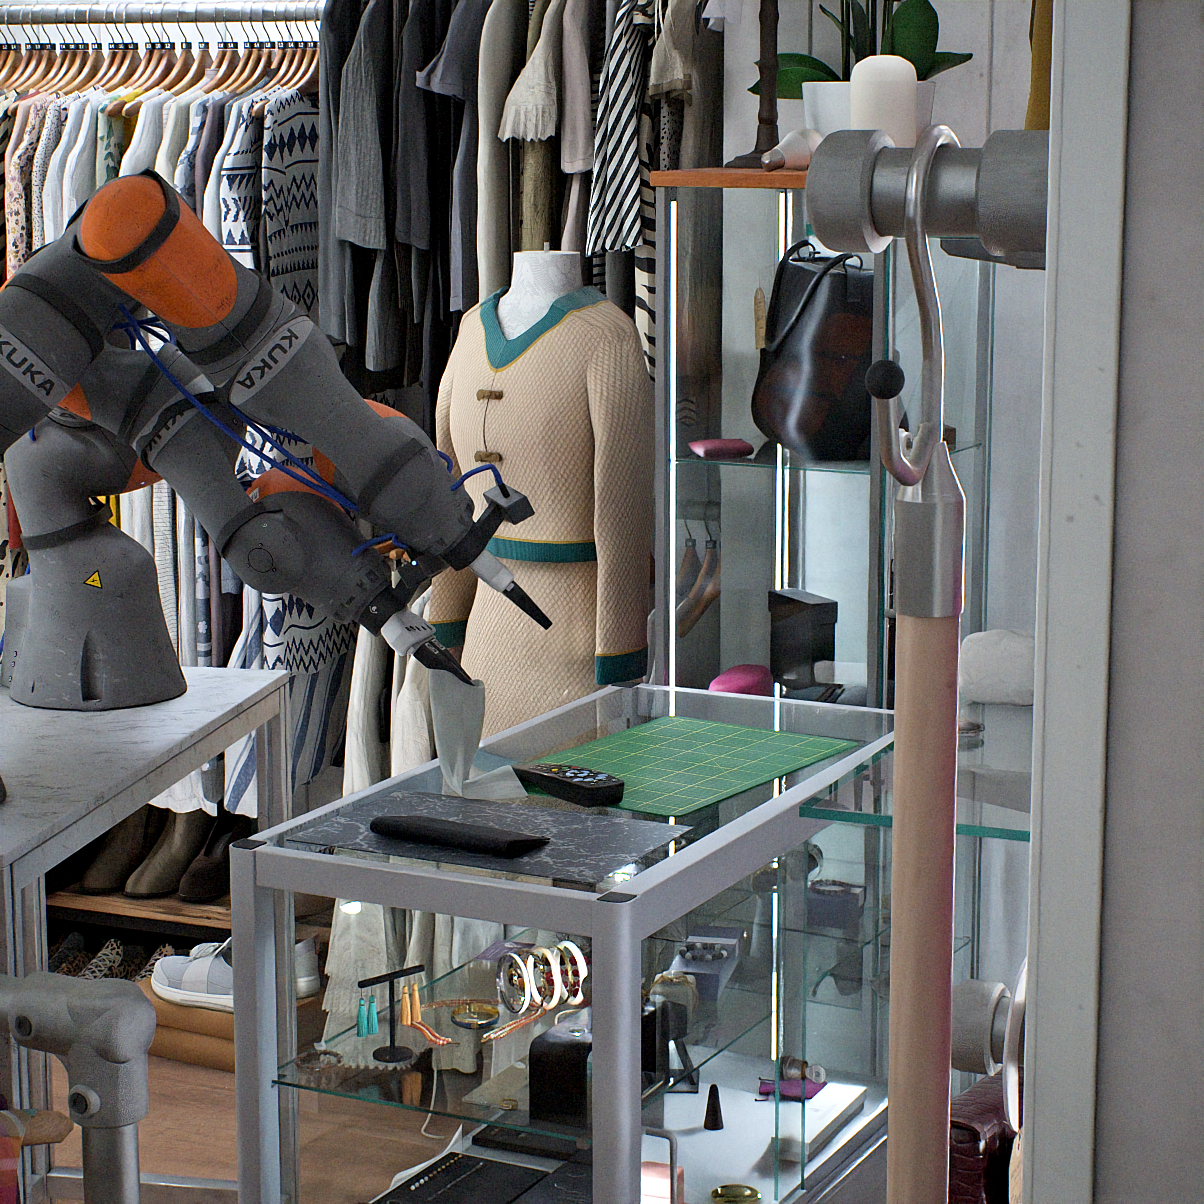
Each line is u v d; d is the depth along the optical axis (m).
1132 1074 1.000
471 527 3.332
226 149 4.584
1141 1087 1.000
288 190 4.671
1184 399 0.952
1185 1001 0.988
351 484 3.219
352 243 4.599
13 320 3.116
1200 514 0.956
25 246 4.764
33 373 3.120
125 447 3.640
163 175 4.631
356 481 3.215
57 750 3.478
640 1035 2.946
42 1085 4.116
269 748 3.950
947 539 1.063
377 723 4.753
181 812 4.828
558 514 4.062
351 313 4.533
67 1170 4.156
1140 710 0.976
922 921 1.091
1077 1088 1.006
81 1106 1.638
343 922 4.760
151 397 3.289
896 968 1.101
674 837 3.140
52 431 3.669
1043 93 1.670
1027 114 1.682
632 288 4.465
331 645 4.928
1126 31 0.935
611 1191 2.951
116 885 5.306
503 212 4.407
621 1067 2.925
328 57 4.461
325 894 3.065
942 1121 1.110
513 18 4.394
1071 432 0.966
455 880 2.982
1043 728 0.988
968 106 4.130
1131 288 0.953
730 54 4.268
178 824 5.347
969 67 4.119
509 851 3.054
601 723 3.892
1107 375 0.957
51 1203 4.173
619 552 4.036
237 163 4.583
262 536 3.259
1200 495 0.955
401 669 4.714
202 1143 4.629
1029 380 4.162
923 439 1.057
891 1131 1.116
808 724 3.834
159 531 4.750
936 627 1.070
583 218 4.388
